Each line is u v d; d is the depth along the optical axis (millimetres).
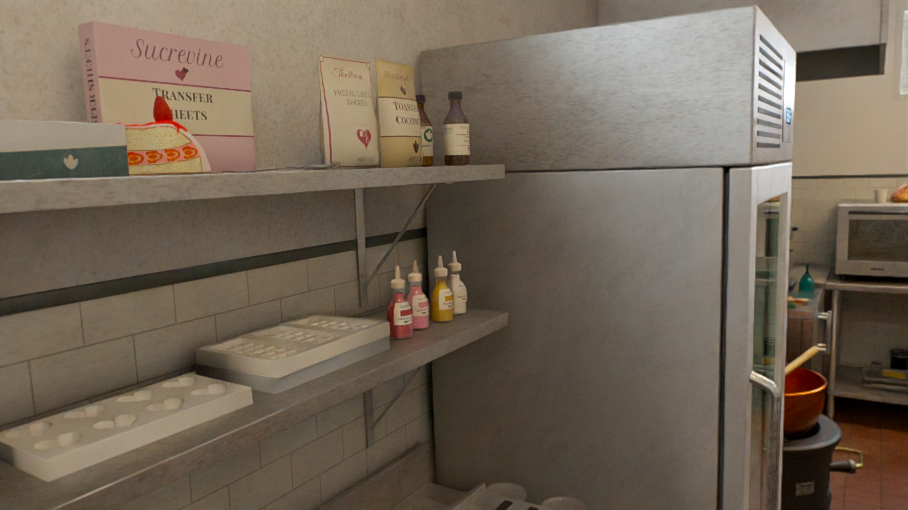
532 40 1458
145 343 1054
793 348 3490
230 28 1166
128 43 927
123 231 1016
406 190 1623
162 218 1070
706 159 1305
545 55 1447
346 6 1415
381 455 1583
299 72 1309
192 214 1117
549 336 1528
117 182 716
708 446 1374
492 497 1392
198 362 1084
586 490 1529
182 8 1085
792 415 2795
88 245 971
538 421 1570
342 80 1160
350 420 1482
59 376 944
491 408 1633
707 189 1311
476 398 1652
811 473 2799
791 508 2804
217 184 825
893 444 3974
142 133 845
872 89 4503
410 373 1669
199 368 1086
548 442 1564
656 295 1389
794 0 2296
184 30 1090
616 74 1374
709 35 1274
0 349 879
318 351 1068
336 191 1413
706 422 1370
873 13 2186
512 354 1584
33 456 747
